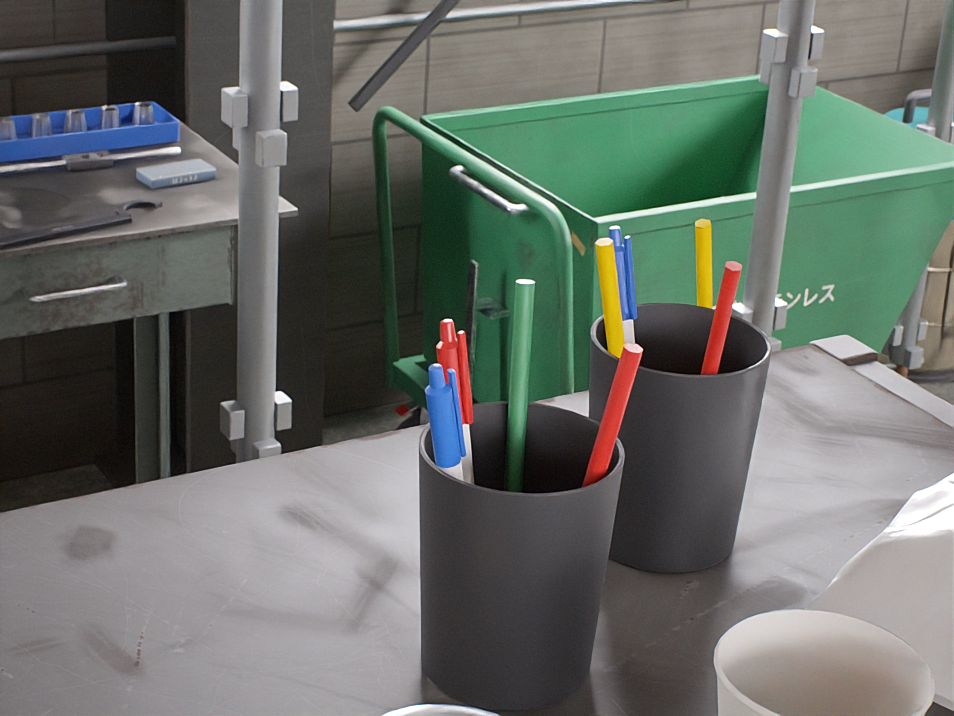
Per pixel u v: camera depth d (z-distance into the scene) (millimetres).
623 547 909
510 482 824
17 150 2744
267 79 2404
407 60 3822
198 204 2638
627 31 4069
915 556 835
